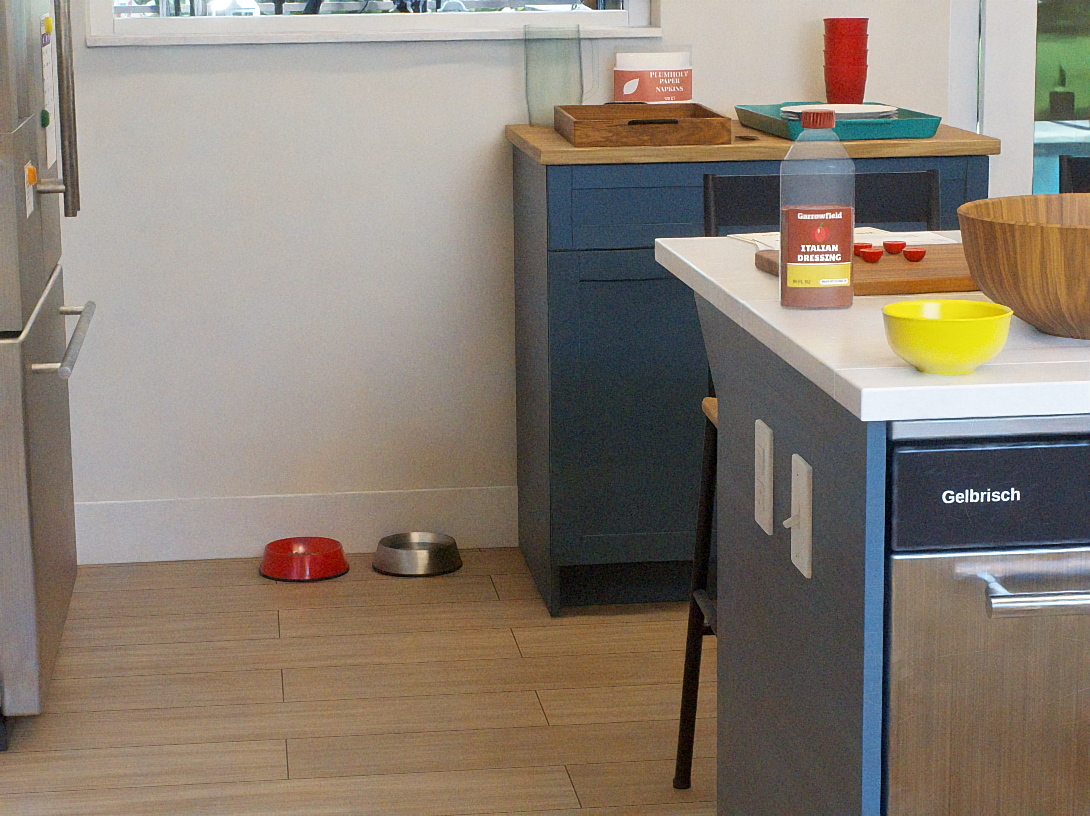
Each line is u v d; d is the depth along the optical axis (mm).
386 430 5272
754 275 2879
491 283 5239
